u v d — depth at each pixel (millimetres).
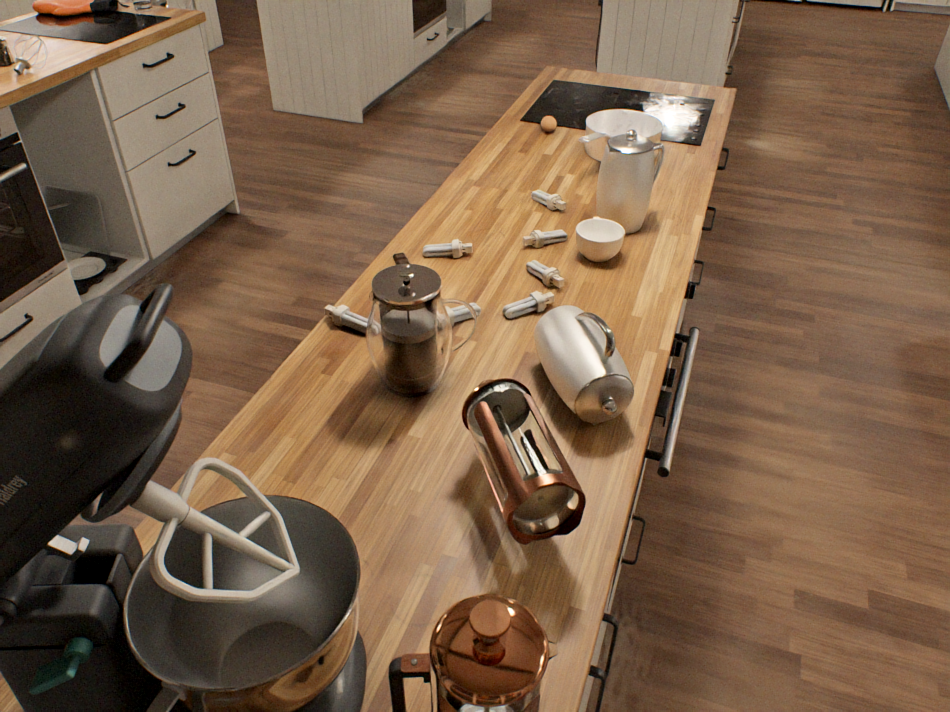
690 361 1694
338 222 3669
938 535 2223
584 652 921
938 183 4068
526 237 1659
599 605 972
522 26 6343
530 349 1389
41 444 547
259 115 4738
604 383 1163
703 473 2406
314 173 4093
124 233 3158
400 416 1246
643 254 1658
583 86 2484
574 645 928
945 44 5408
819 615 2012
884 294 3220
